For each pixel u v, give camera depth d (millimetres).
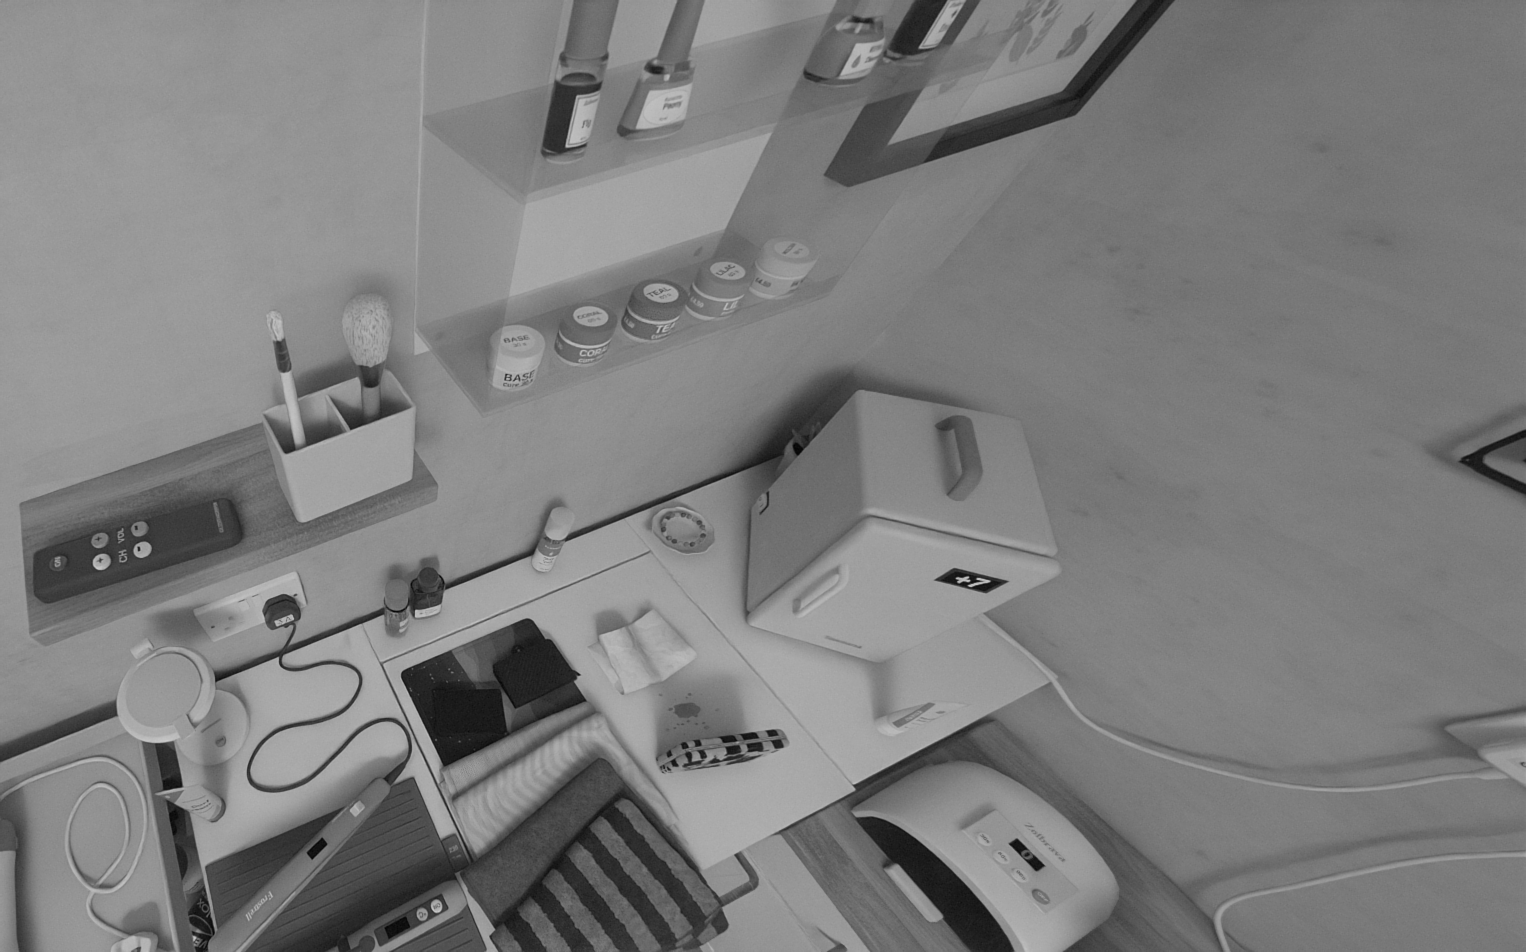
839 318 740
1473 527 472
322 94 323
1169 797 707
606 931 609
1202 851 697
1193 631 639
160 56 284
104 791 750
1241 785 647
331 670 832
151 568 411
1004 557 571
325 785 744
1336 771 581
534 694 773
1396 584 514
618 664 779
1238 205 520
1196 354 571
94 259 345
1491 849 516
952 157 576
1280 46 477
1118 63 518
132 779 752
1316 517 540
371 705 799
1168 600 649
